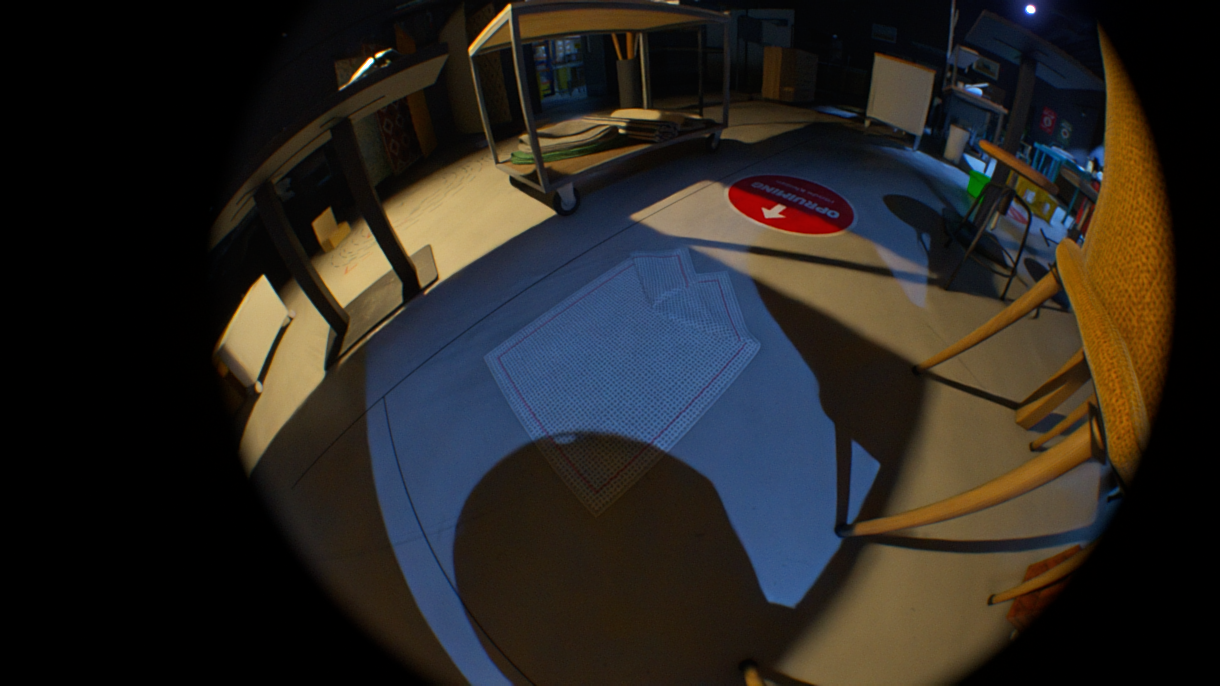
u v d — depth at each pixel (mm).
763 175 1376
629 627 219
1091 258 105
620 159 1114
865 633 161
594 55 4502
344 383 455
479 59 2298
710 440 485
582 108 3705
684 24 1246
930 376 534
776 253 894
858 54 6780
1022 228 1183
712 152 1627
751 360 613
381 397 464
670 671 153
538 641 164
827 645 163
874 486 380
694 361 612
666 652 184
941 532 267
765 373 588
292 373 381
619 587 277
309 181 1355
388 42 1277
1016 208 1475
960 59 1862
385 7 1040
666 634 213
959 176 1812
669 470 443
